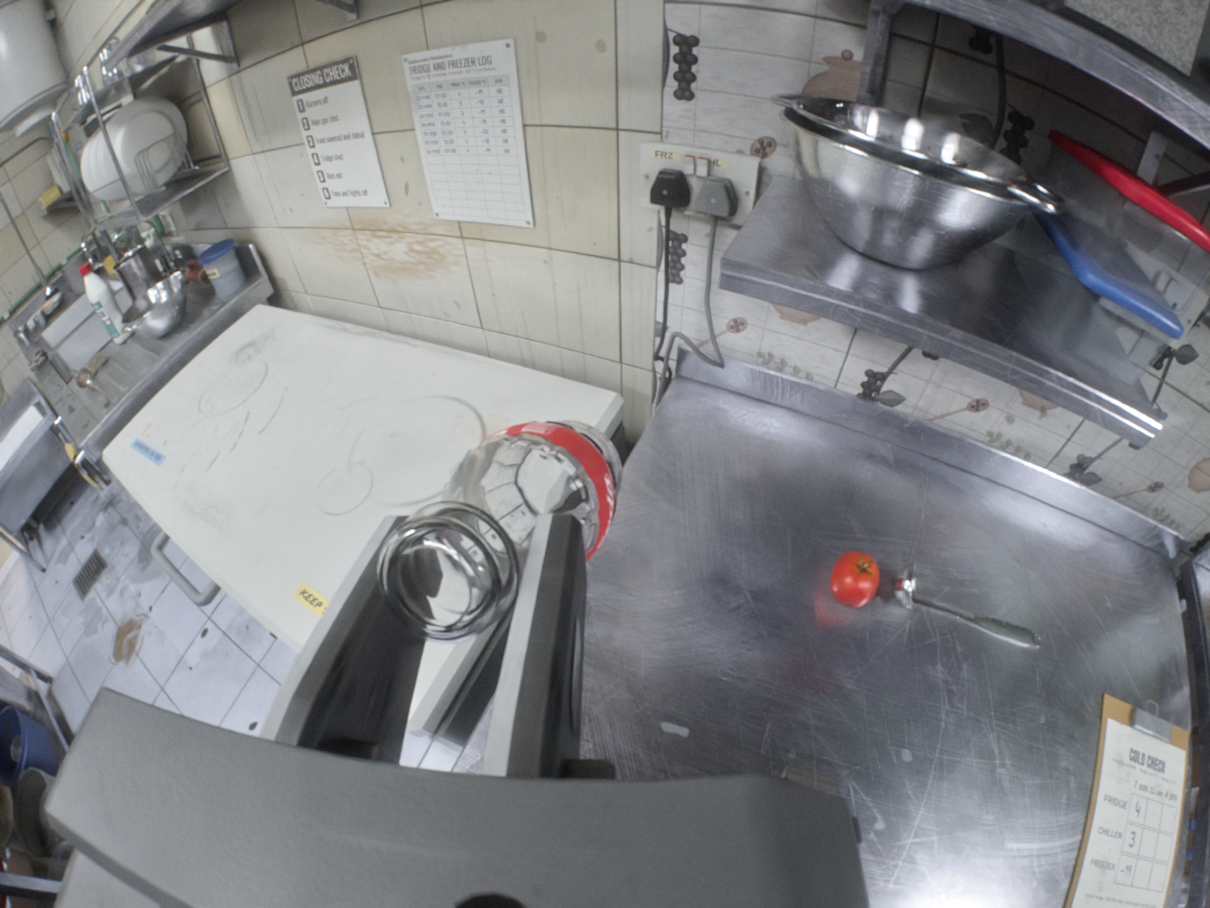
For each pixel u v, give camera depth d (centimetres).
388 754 6.4
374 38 52.8
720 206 52.5
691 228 62.4
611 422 75.3
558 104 55.0
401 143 67.6
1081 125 28.9
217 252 94.8
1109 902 25.1
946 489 64.2
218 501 65.2
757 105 46.2
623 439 84.2
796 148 33.6
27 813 58.5
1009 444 62.4
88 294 82.4
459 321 96.3
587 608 55.3
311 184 81.3
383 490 66.1
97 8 46.2
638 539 60.8
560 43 47.9
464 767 44.1
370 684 7.4
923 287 35.4
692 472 67.0
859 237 35.7
